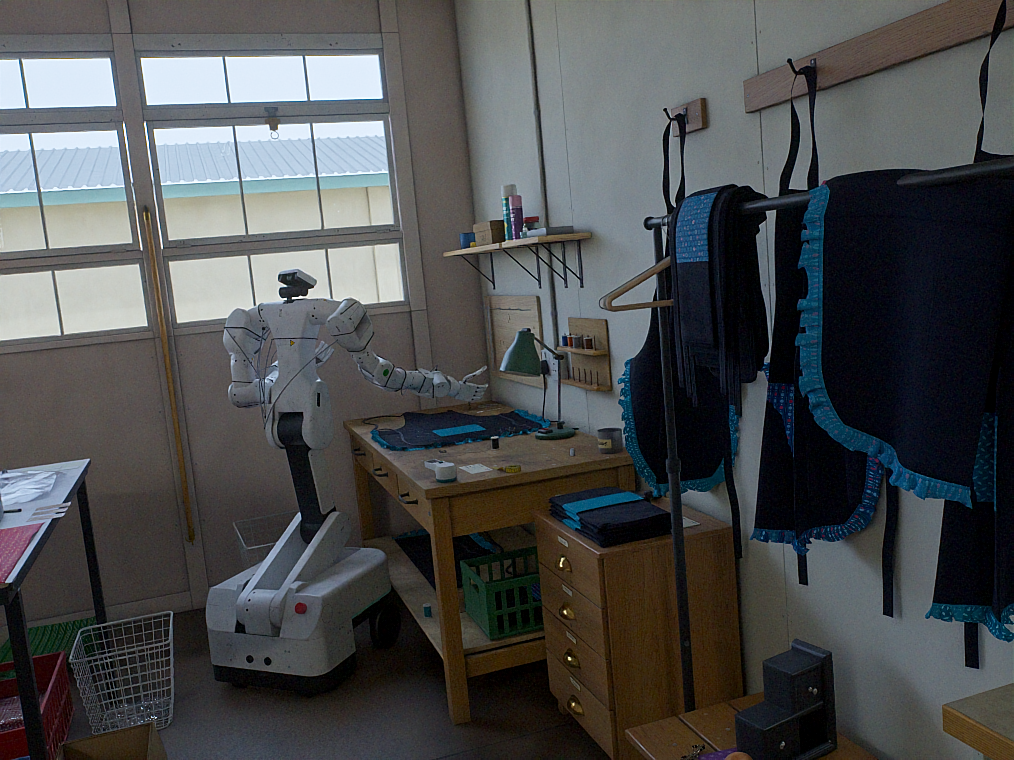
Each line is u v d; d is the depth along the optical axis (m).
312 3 4.148
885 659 2.037
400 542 4.189
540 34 3.428
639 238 2.887
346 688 3.246
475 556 3.875
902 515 1.928
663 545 2.457
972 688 1.804
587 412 3.463
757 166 2.253
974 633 1.767
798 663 2.023
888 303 1.488
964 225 1.321
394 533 4.507
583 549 2.496
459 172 4.449
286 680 3.168
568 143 3.312
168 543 4.154
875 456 1.569
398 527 4.511
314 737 2.916
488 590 2.978
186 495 4.109
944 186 1.356
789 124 2.116
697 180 2.521
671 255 2.030
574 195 3.321
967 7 1.591
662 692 2.503
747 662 2.596
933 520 1.846
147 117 3.953
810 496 1.660
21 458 3.919
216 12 4.016
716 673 2.557
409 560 3.943
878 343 1.518
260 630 3.195
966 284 1.328
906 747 2.009
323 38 4.168
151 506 4.114
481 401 4.528
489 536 4.172
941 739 1.903
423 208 4.406
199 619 4.073
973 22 1.583
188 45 3.982
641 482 3.098
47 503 2.615
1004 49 1.552
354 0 4.209
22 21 3.771
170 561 4.164
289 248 4.215
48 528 2.348
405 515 4.517
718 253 1.857
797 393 2.002
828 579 2.195
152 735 2.497
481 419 3.977
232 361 3.459
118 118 3.916
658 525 2.496
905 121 1.781
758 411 2.384
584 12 3.052
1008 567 1.541
